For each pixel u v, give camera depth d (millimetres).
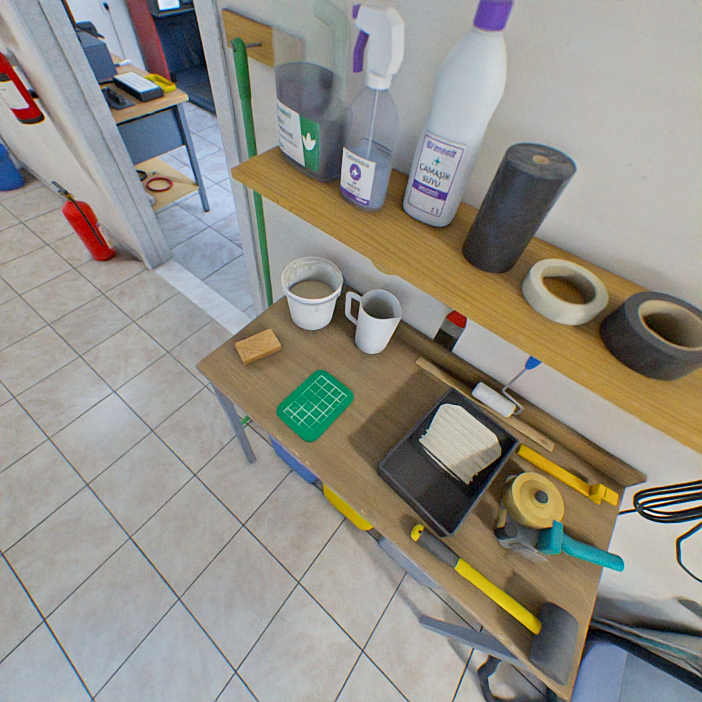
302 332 1034
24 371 1885
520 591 710
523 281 553
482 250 540
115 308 2162
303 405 901
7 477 1592
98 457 1663
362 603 1420
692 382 469
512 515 775
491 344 856
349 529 1567
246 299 2278
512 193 461
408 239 596
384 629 1380
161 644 1313
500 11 405
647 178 489
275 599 1407
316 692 1270
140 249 2220
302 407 897
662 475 780
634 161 487
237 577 1438
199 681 1266
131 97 2034
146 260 2291
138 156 2161
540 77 494
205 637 1330
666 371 452
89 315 2119
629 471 806
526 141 549
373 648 1346
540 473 847
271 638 1341
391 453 789
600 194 532
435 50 552
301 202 633
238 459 1704
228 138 987
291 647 1331
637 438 759
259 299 1532
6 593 1371
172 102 2077
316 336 1029
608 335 489
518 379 870
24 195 2698
